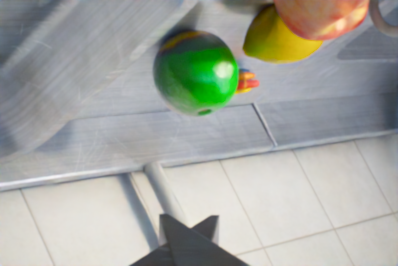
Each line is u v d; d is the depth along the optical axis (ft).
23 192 3.231
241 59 3.653
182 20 3.103
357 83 4.648
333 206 4.367
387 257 4.441
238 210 3.915
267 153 4.244
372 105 4.862
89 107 3.400
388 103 4.982
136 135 3.592
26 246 3.125
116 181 3.544
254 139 4.062
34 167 3.184
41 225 3.209
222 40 3.157
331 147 4.605
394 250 4.508
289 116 4.322
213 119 3.948
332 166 4.527
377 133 4.777
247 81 3.690
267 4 3.297
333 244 4.220
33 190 3.264
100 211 3.416
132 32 2.545
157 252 0.561
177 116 3.806
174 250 0.565
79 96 2.685
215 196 3.866
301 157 4.399
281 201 4.133
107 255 3.332
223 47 3.118
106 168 3.402
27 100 2.798
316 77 4.275
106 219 3.415
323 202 4.332
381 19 3.299
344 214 4.391
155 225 3.560
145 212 3.561
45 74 2.742
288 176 4.259
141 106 3.620
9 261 3.051
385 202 4.669
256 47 3.244
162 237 0.613
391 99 5.025
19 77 2.801
